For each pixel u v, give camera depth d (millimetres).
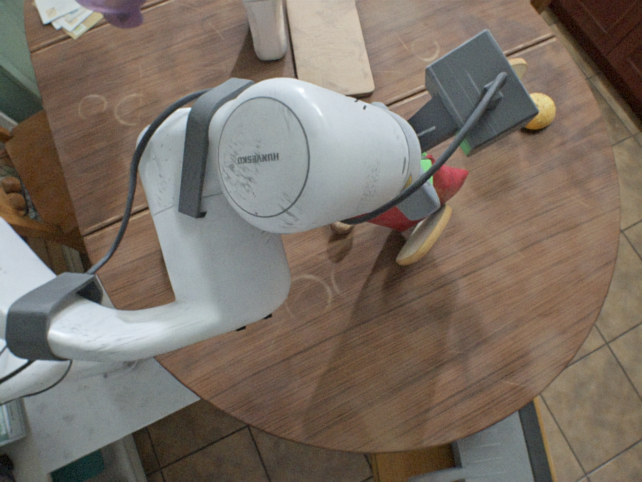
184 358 566
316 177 148
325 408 546
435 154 658
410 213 304
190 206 187
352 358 565
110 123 678
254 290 200
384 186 202
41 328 170
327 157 146
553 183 642
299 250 611
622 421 1213
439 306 586
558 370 558
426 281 596
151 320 196
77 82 704
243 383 556
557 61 712
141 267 605
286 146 149
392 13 745
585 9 1472
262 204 162
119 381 742
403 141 219
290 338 573
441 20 740
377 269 602
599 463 1179
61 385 740
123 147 665
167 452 1196
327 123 146
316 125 144
